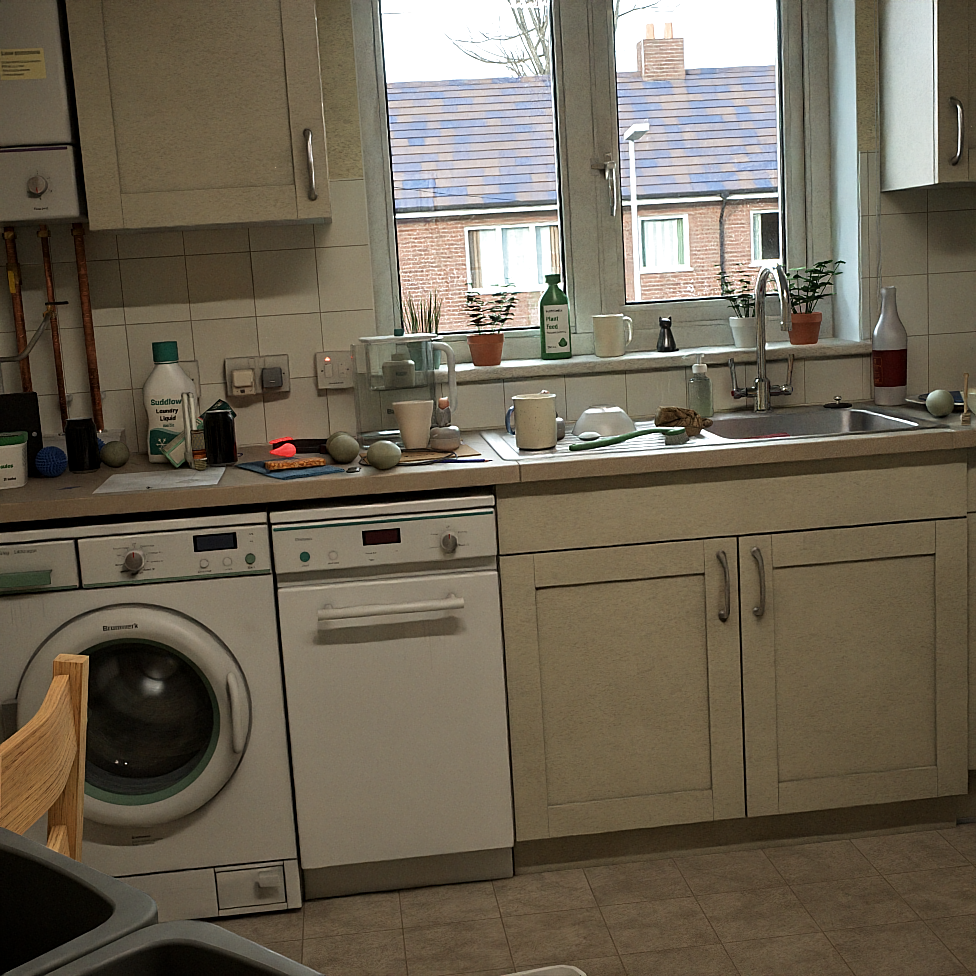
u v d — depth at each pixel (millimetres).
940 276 3347
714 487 2771
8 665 2648
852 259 3362
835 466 2794
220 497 2621
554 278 3323
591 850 2931
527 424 2870
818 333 3369
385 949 2637
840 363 3353
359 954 2624
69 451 2907
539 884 2872
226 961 876
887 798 2927
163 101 2777
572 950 2590
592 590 2784
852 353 3331
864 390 3371
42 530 2614
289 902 2793
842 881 2803
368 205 3345
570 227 3420
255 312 3170
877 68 3256
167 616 2640
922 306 3354
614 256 3453
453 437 2891
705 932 2628
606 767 2849
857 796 2918
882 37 3212
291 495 2636
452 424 3265
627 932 2646
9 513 2579
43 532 2613
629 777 2859
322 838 2760
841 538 2821
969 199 3325
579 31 3337
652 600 2803
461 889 2871
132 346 3150
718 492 2774
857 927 2612
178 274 3136
